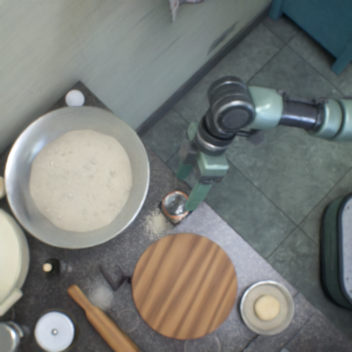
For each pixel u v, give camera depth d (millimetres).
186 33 1528
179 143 1984
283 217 1918
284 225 1912
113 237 1098
